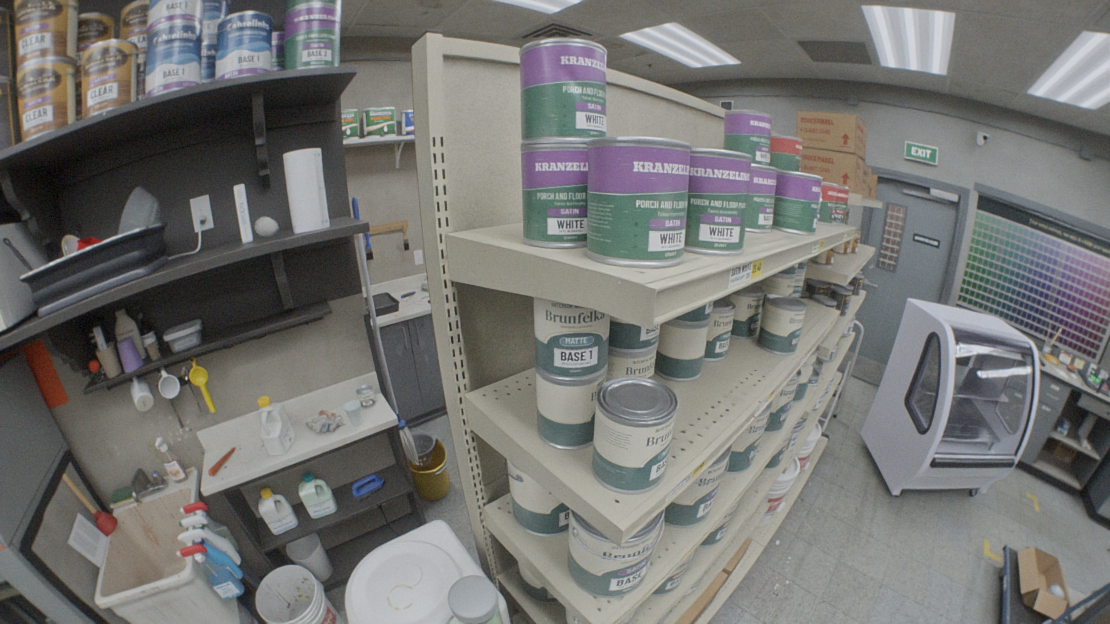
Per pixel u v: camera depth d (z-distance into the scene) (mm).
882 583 1299
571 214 425
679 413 640
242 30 571
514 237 522
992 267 2638
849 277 1129
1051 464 1326
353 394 1493
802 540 1689
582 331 483
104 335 733
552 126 383
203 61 624
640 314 319
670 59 2877
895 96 2039
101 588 504
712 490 729
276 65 778
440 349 703
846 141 943
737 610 1398
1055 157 1002
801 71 2495
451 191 587
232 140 906
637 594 629
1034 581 653
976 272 2848
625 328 568
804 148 1071
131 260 596
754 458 951
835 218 948
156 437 967
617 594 621
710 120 976
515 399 694
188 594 698
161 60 457
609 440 458
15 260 361
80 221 599
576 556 621
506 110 593
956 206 1973
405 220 2744
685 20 1959
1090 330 1507
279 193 1083
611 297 340
